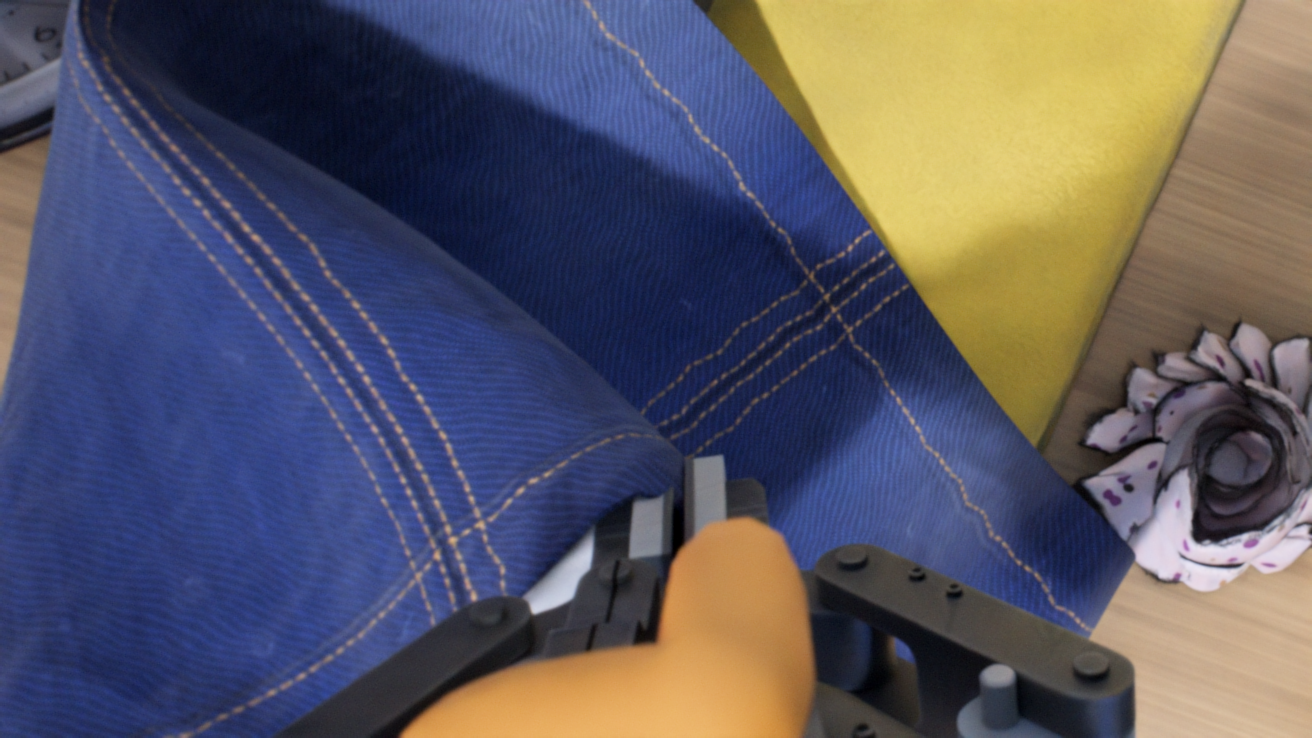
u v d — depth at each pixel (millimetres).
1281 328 367
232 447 279
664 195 348
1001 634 209
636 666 68
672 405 346
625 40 337
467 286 280
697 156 348
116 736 261
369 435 266
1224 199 368
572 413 267
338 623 267
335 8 325
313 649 268
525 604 223
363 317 269
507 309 281
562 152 346
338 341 267
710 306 349
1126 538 354
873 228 357
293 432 274
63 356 291
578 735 69
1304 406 365
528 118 342
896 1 362
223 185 271
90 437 287
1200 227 367
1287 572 361
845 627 226
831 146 358
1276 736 357
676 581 75
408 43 333
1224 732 356
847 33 360
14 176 343
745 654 66
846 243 353
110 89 271
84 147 278
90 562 280
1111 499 350
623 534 252
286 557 274
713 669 65
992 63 364
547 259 347
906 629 215
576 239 348
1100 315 362
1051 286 360
